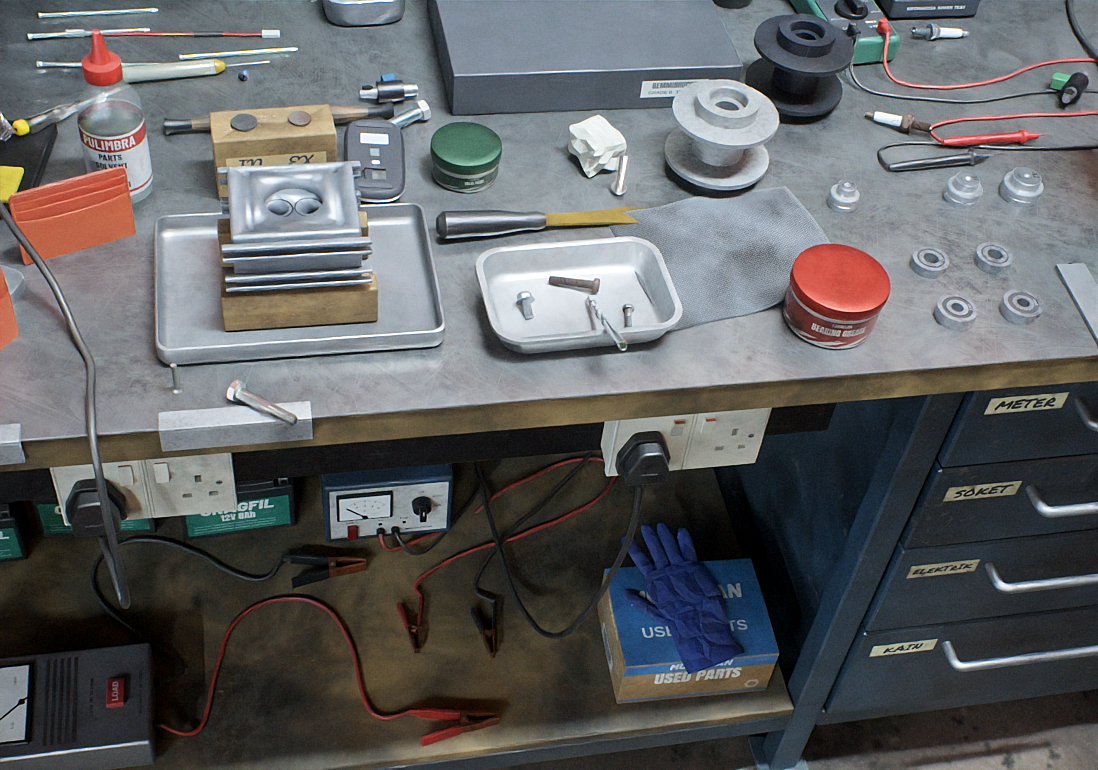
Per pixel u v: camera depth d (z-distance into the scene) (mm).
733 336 1286
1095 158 1520
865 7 1600
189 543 1947
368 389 1201
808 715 1888
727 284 1330
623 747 1855
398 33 1549
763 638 1827
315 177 1214
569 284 1298
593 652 1894
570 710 1832
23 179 1313
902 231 1408
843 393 1289
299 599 1900
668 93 1492
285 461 1295
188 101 1435
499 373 1228
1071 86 1570
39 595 1870
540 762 1975
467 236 1328
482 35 1475
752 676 1847
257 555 1945
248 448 1190
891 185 1455
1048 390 1434
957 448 1480
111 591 1884
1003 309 1337
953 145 1500
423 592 1931
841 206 1413
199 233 1303
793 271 1274
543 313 1278
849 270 1282
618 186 1397
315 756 1755
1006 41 1656
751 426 1325
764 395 1269
